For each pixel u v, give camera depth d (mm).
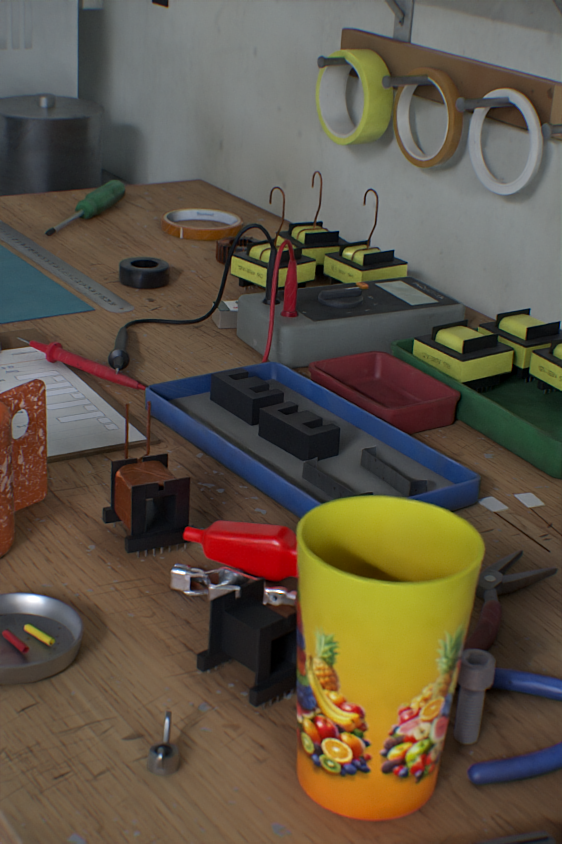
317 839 599
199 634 744
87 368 1065
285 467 928
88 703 680
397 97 1284
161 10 1711
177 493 815
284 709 686
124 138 1857
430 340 1079
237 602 703
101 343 1142
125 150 1860
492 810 623
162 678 704
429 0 1274
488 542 861
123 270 1279
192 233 1434
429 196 1322
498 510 901
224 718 676
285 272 1253
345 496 877
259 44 1533
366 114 1299
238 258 1271
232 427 984
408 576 637
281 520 872
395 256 1385
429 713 594
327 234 1326
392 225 1380
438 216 1316
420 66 1276
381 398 1063
